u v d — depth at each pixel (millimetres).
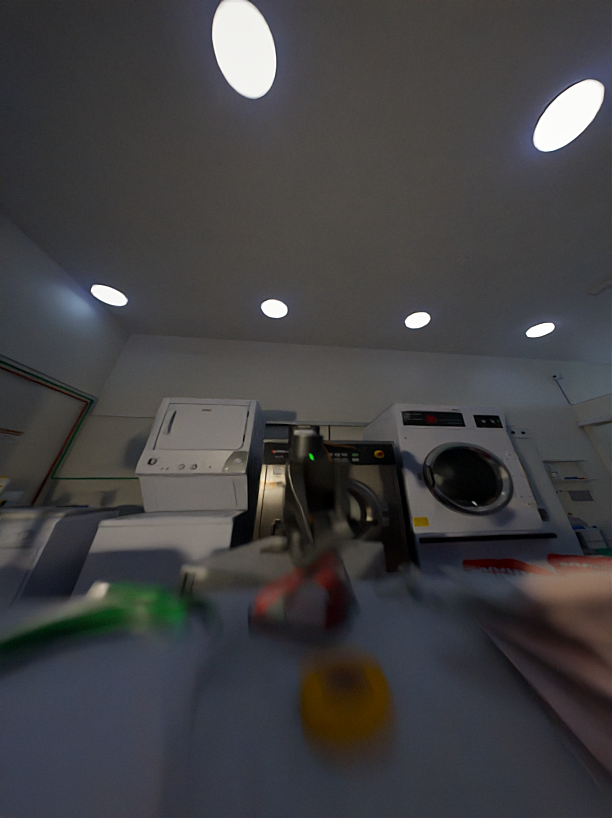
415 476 1778
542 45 1251
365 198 1910
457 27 1200
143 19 1172
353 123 1514
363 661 196
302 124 1517
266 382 3443
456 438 1976
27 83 1354
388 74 1335
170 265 2471
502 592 342
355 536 242
